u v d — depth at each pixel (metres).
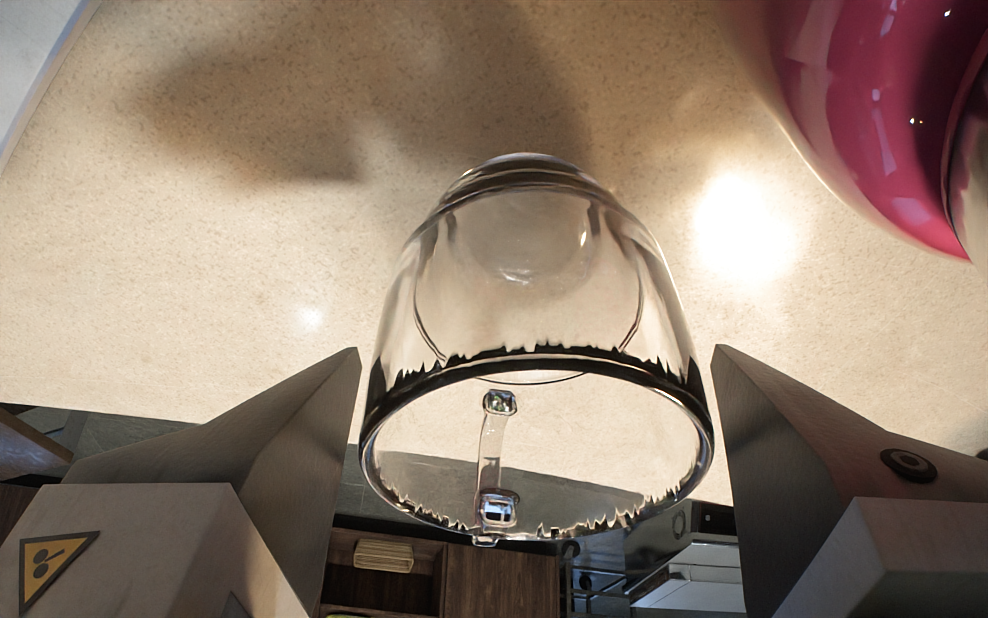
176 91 0.119
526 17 0.100
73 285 0.188
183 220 0.161
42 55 0.091
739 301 0.174
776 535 0.077
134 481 0.079
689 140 0.123
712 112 0.114
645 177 0.136
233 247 0.173
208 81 0.117
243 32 0.105
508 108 0.123
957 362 0.176
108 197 0.151
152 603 0.060
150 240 0.169
